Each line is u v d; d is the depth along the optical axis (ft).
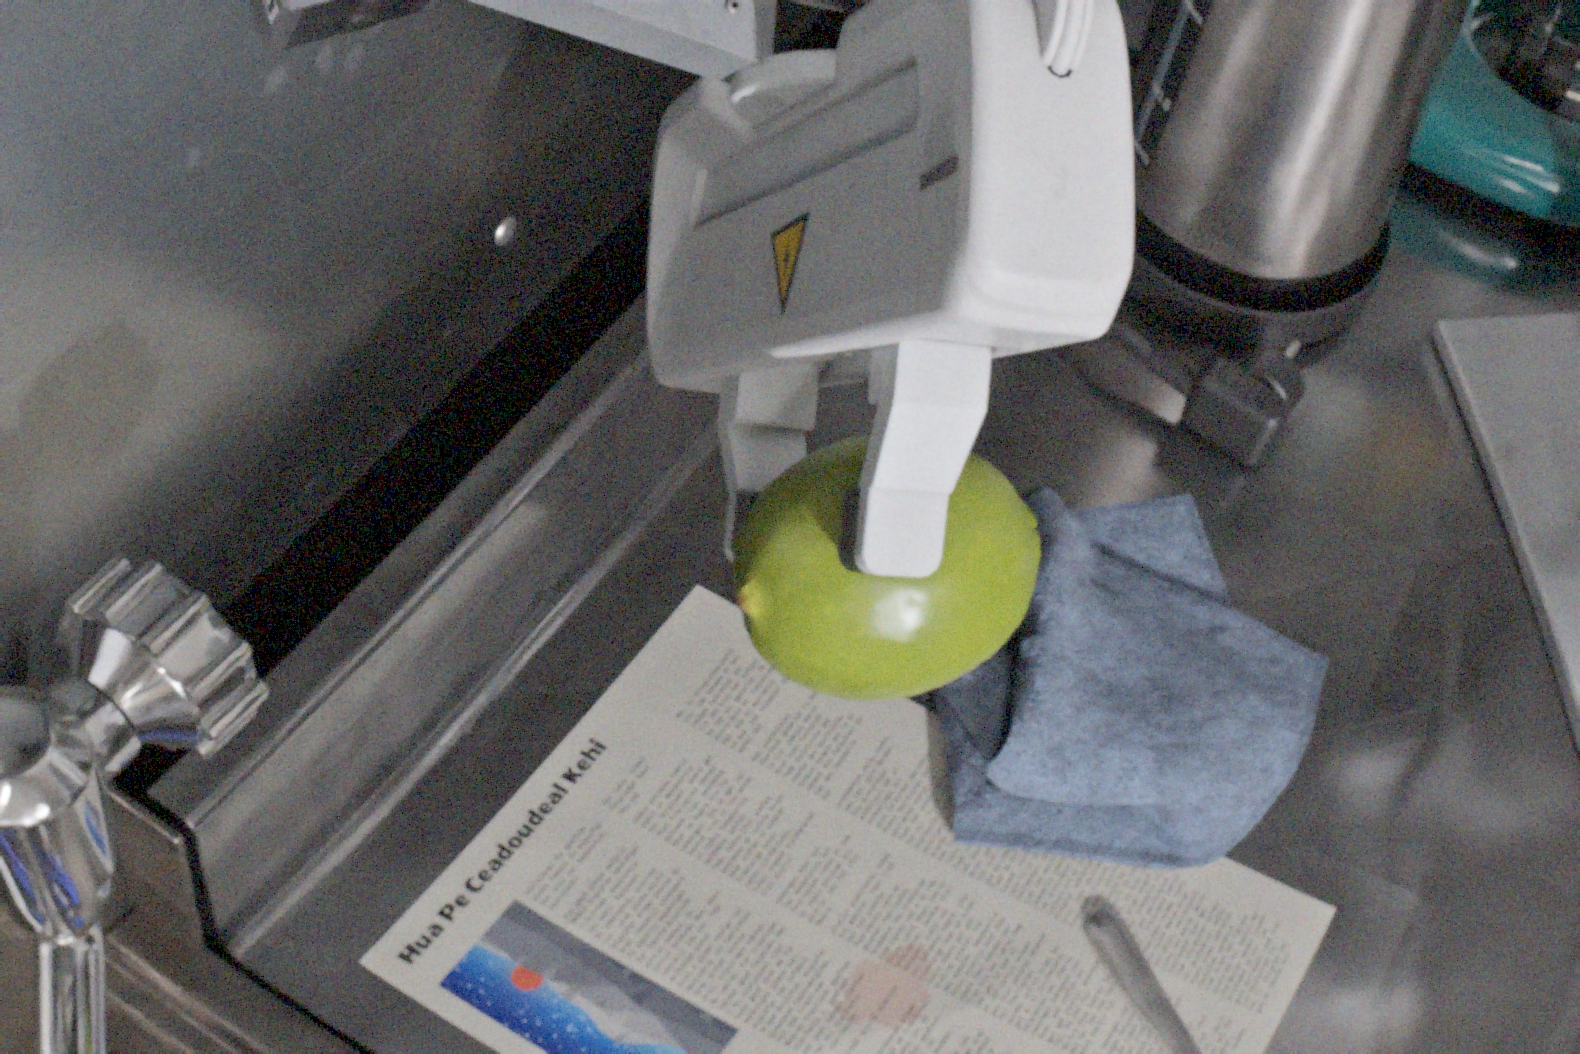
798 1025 1.835
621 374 2.217
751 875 2.000
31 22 1.344
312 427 1.984
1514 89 3.036
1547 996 1.740
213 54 1.560
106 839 1.223
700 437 2.526
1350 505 2.439
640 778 2.108
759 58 1.390
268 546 2.012
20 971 1.717
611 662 2.245
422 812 2.061
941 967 1.891
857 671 1.273
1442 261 2.846
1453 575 2.324
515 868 2.003
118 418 1.652
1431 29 2.401
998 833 1.990
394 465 2.206
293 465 1.982
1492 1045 1.698
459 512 2.043
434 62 1.885
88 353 1.572
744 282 1.461
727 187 1.574
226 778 1.753
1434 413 2.576
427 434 2.250
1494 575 2.318
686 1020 1.843
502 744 2.143
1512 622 2.246
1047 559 2.212
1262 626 2.250
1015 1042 1.802
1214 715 2.065
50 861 1.170
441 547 2.003
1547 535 2.321
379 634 1.911
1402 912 1.889
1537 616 2.238
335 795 1.974
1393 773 2.065
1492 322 2.676
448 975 1.884
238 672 1.270
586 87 2.226
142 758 1.965
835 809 2.073
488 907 1.959
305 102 1.712
